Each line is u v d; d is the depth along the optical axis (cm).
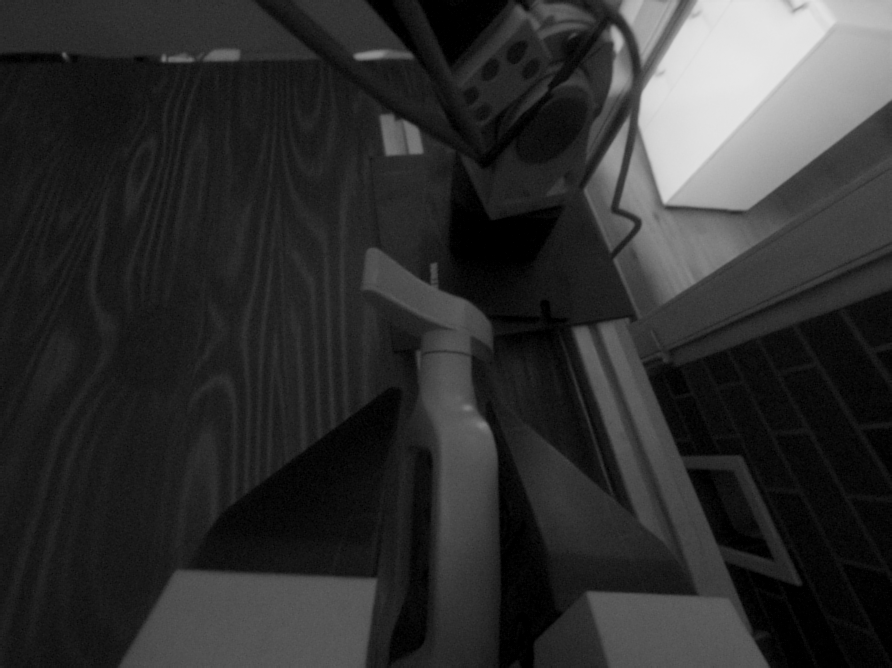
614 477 24.4
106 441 24.8
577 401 28.4
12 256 29.8
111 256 30.7
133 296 29.4
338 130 39.7
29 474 23.6
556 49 14.2
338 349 29.2
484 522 7.4
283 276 31.5
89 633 20.7
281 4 9.1
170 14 39.2
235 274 31.1
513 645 6.2
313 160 37.5
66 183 33.3
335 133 39.5
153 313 29.0
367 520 5.6
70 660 20.1
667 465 24.0
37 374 26.2
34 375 26.1
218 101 39.8
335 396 27.6
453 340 9.7
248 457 25.3
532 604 5.8
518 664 6.0
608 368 27.3
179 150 36.3
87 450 24.5
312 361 28.6
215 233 32.7
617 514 6.8
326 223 34.3
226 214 33.6
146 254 31.1
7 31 38.1
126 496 23.6
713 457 82.1
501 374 29.7
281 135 38.6
